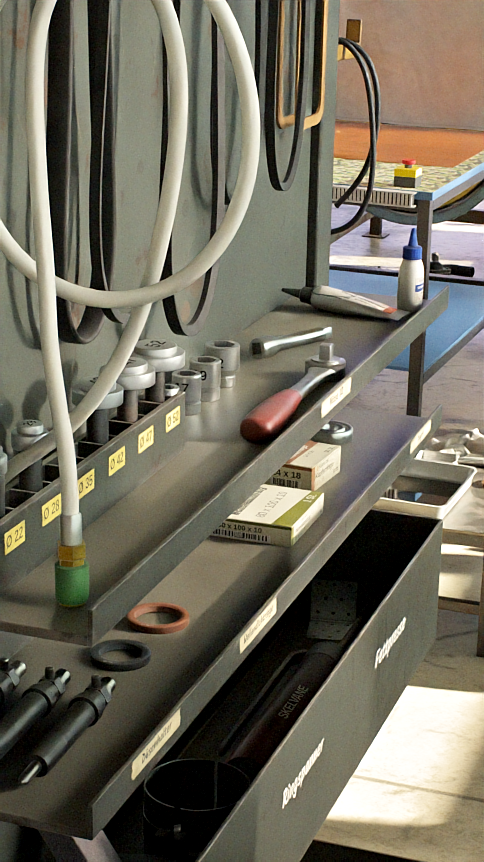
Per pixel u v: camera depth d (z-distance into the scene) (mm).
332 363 1828
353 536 2303
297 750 1726
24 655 1541
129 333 1259
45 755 1334
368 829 3352
